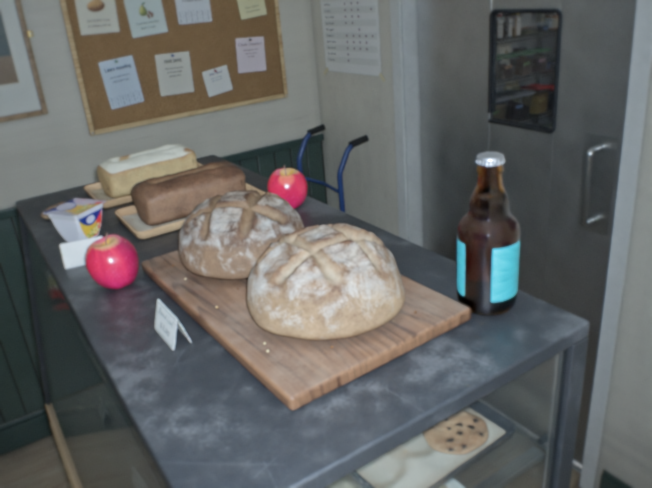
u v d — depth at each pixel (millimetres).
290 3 2740
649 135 1606
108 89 2402
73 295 871
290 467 523
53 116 2331
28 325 2517
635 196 1685
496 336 684
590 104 1802
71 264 964
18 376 2556
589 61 1763
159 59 2478
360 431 558
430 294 751
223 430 575
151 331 758
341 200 2663
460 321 707
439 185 2499
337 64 2751
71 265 964
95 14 2292
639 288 1766
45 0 2193
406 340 662
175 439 568
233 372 662
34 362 2577
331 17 2684
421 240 2715
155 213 1075
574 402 734
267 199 853
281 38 2749
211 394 629
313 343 670
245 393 626
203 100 2639
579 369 715
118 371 681
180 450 554
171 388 644
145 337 746
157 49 2464
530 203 2115
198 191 1103
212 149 2745
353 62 2644
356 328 646
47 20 2217
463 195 2394
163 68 2498
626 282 1798
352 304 641
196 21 2514
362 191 2884
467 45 2149
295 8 2761
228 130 2761
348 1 2547
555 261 2092
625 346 1865
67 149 2397
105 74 2378
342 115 2841
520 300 753
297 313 642
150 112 2526
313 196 3135
